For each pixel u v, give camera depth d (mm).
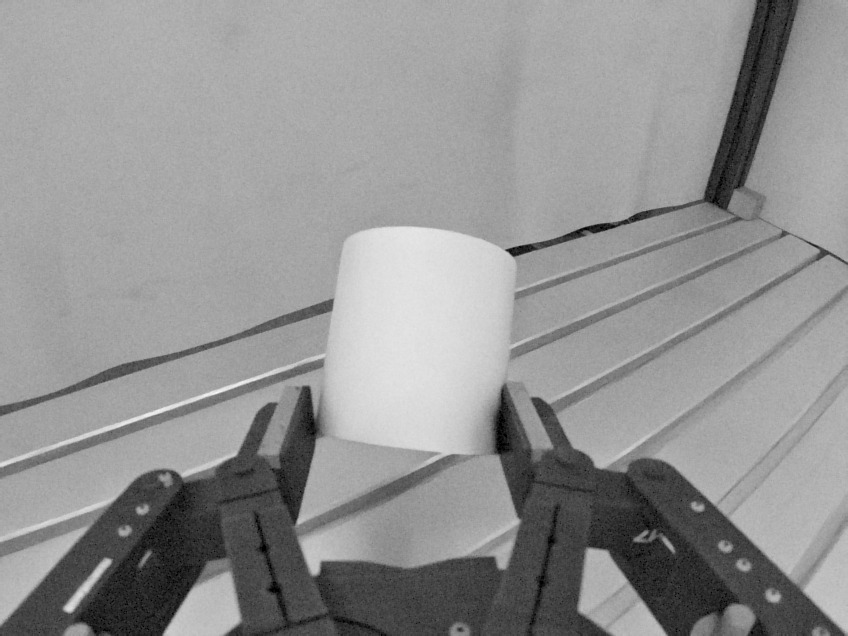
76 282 233
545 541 81
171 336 277
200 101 221
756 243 461
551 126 360
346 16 242
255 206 270
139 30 188
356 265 142
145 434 233
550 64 329
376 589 77
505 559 195
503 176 361
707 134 478
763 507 215
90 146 203
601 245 424
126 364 1277
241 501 95
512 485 129
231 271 279
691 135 466
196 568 102
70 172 205
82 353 252
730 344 320
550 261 395
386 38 259
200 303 277
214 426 242
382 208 319
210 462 224
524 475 118
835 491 220
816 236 468
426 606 74
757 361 316
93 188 214
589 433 252
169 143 222
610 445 246
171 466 220
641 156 436
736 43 427
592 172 417
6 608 152
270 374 277
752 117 458
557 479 103
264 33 223
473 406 132
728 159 503
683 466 236
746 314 351
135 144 214
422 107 293
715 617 75
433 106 295
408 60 272
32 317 223
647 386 283
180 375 269
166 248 249
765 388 285
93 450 221
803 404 274
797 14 405
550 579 72
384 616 72
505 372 146
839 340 331
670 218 486
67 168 204
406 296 132
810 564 200
